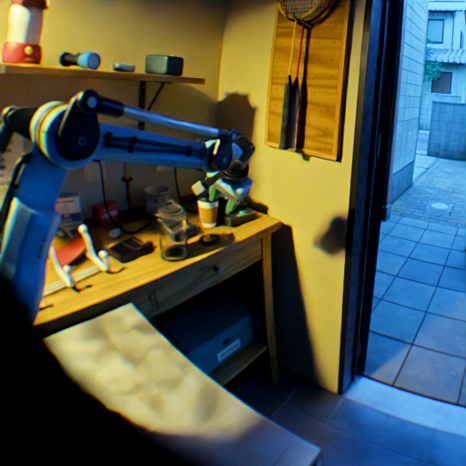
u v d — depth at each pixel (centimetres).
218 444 21.6
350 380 98.3
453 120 625.0
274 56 100.0
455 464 58.7
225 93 113.2
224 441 22.4
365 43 89.3
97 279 43.2
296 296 99.0
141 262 54.7
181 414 24.4
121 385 24.9
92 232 58.9
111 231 61.5
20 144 47.3
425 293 173.6
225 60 113.6
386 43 103.7
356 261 94.0
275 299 103.3
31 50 39.9
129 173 79.6
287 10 90.6
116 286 43.7
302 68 95.1
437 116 638.5
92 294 38.5
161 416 22.8
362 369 105.0
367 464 59.6
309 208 96.3
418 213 316.9
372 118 96.3
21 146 47.6
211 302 92.3
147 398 24.7
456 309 156.4
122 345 32.5
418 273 198.0
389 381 101.3
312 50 93.8
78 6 60.3
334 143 89.8
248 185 60.4
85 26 63.3
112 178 73.8
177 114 97.4
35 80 51.1
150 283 49.6
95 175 67.9
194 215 86.2
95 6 65.2
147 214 78.6
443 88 1321.3
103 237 58.7
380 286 179.5
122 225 63.9
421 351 121.3
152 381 28.1
